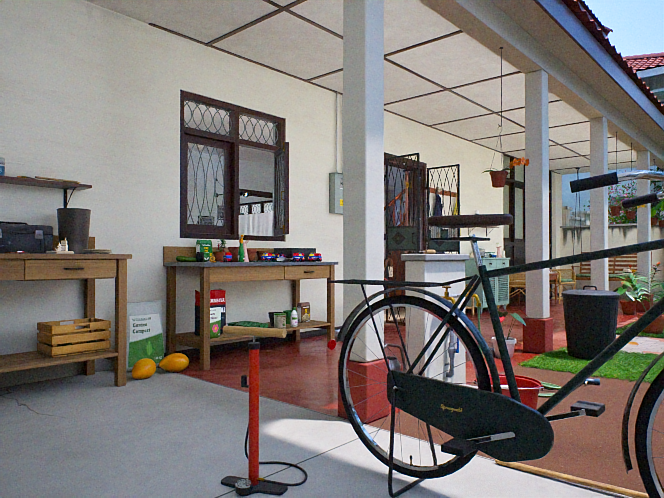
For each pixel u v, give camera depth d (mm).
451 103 6179
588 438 2373
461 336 1748
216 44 4474
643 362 4013
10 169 3349
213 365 3978
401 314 7571
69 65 3630
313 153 5488
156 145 4125
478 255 1721
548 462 2094
